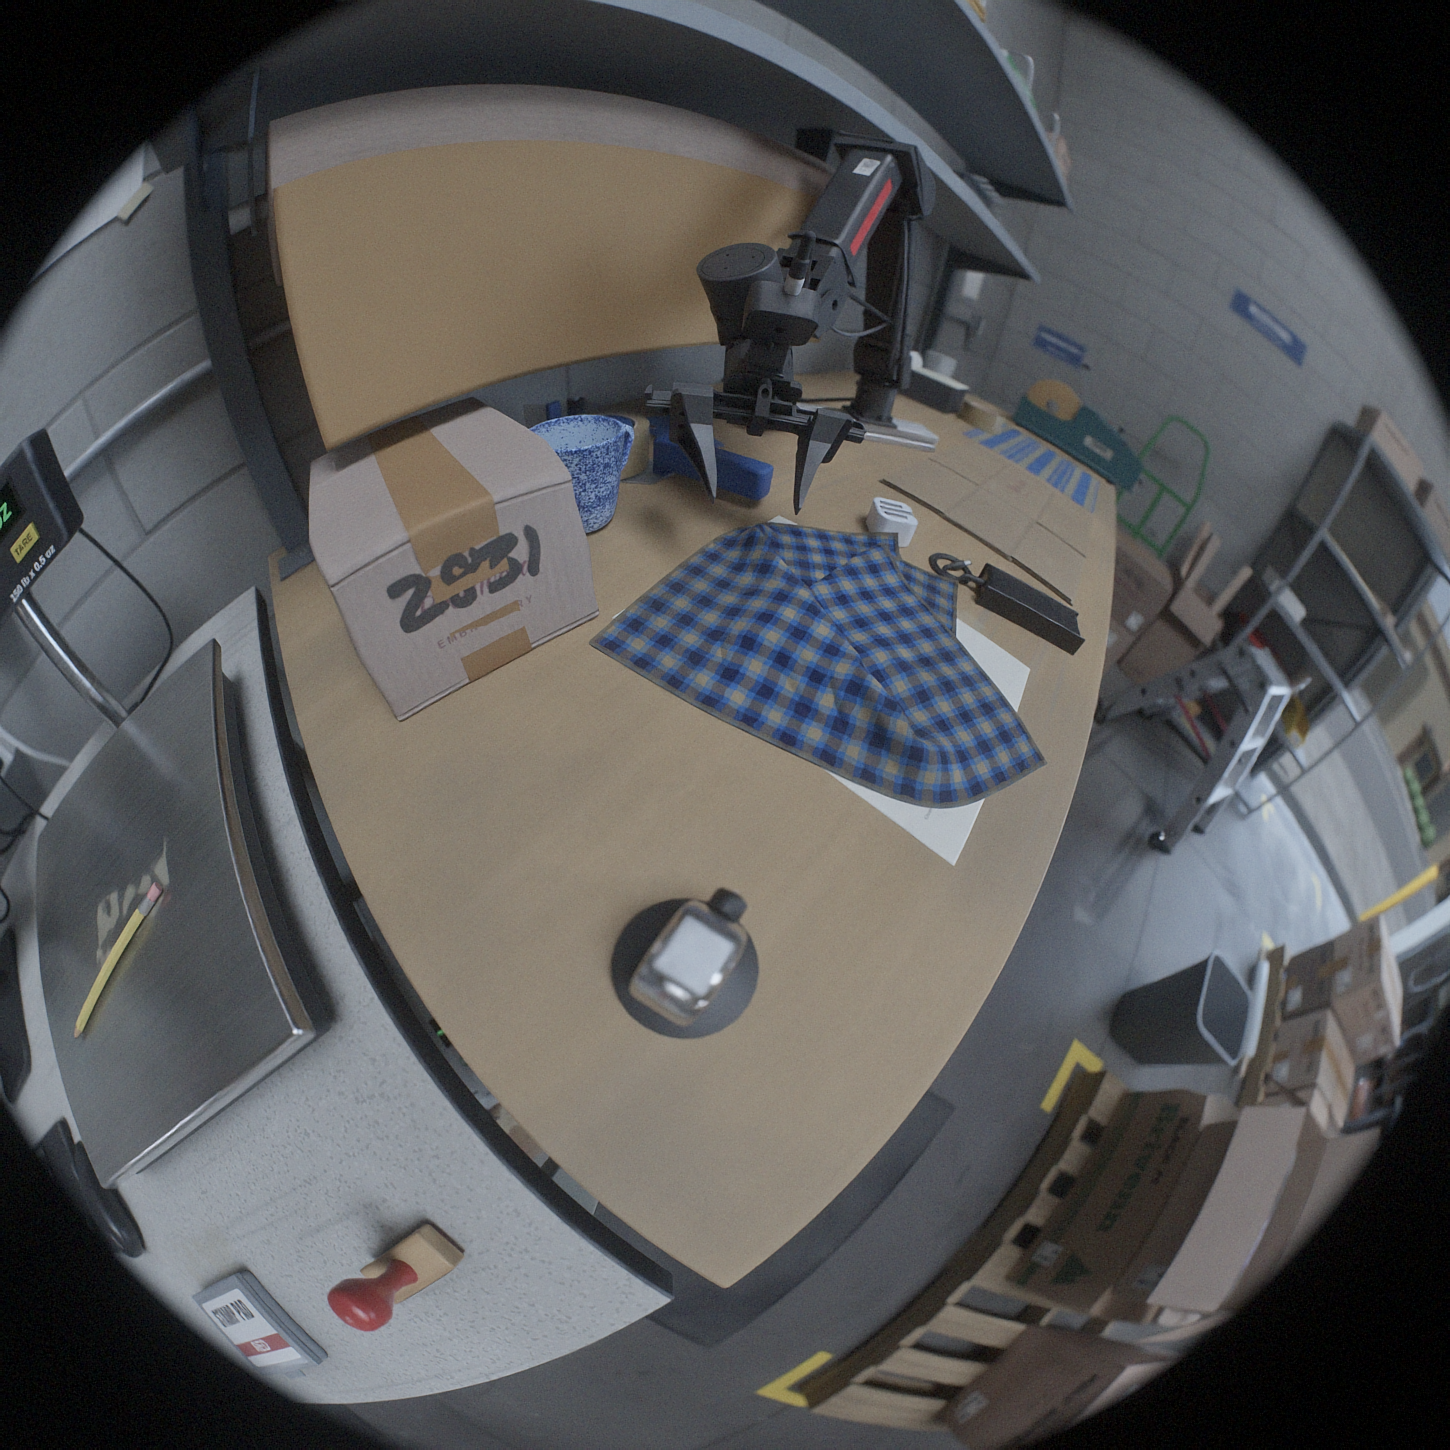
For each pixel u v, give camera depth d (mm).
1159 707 1455
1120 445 769
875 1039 178
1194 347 749
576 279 247
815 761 266
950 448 661
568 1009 179
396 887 199
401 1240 83
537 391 525
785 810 248
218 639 286
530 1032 169
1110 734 1497
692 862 227
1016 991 928
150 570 238
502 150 121
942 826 247
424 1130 129
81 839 102
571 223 203
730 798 250
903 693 300
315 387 174
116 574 195
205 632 290
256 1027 100
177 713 177
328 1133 111
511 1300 75
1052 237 897
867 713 273
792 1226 118
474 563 222
